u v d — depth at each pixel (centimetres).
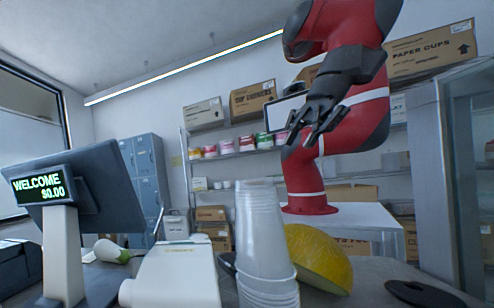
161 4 166.0
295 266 32.3
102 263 63.4
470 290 33.4
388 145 183.5
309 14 42.1
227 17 190.2
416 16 169.6
